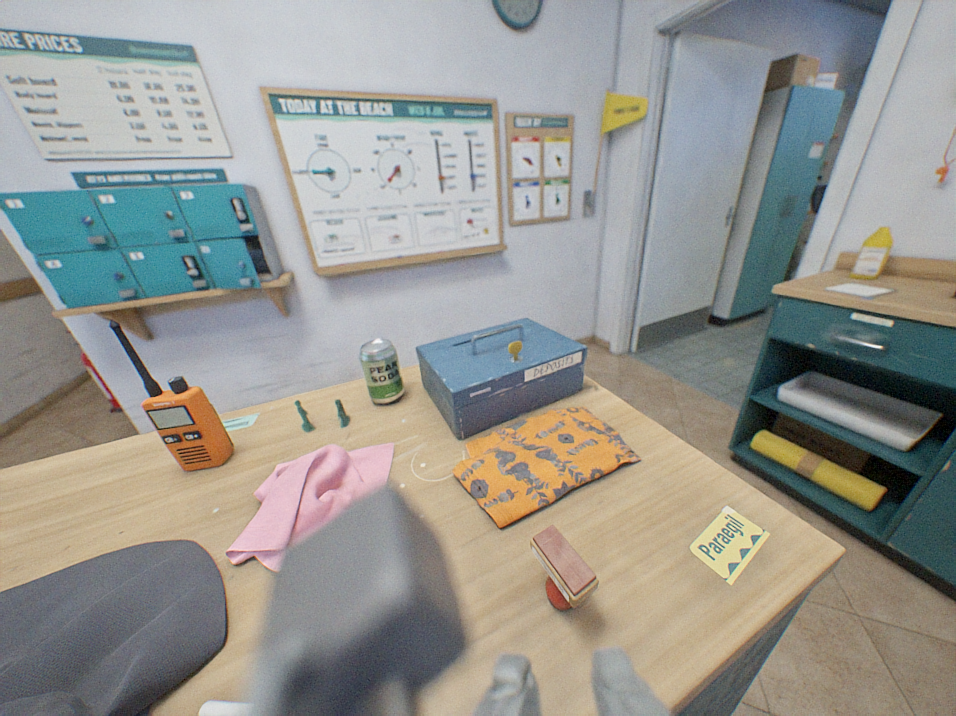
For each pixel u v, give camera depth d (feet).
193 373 5.485
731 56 6.449
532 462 1.315
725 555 1.009
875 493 3.664
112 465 1.588
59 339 8.743
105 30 3.844
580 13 5.970
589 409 1.741
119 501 1.376
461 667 0.810
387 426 1.724
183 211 4.106
